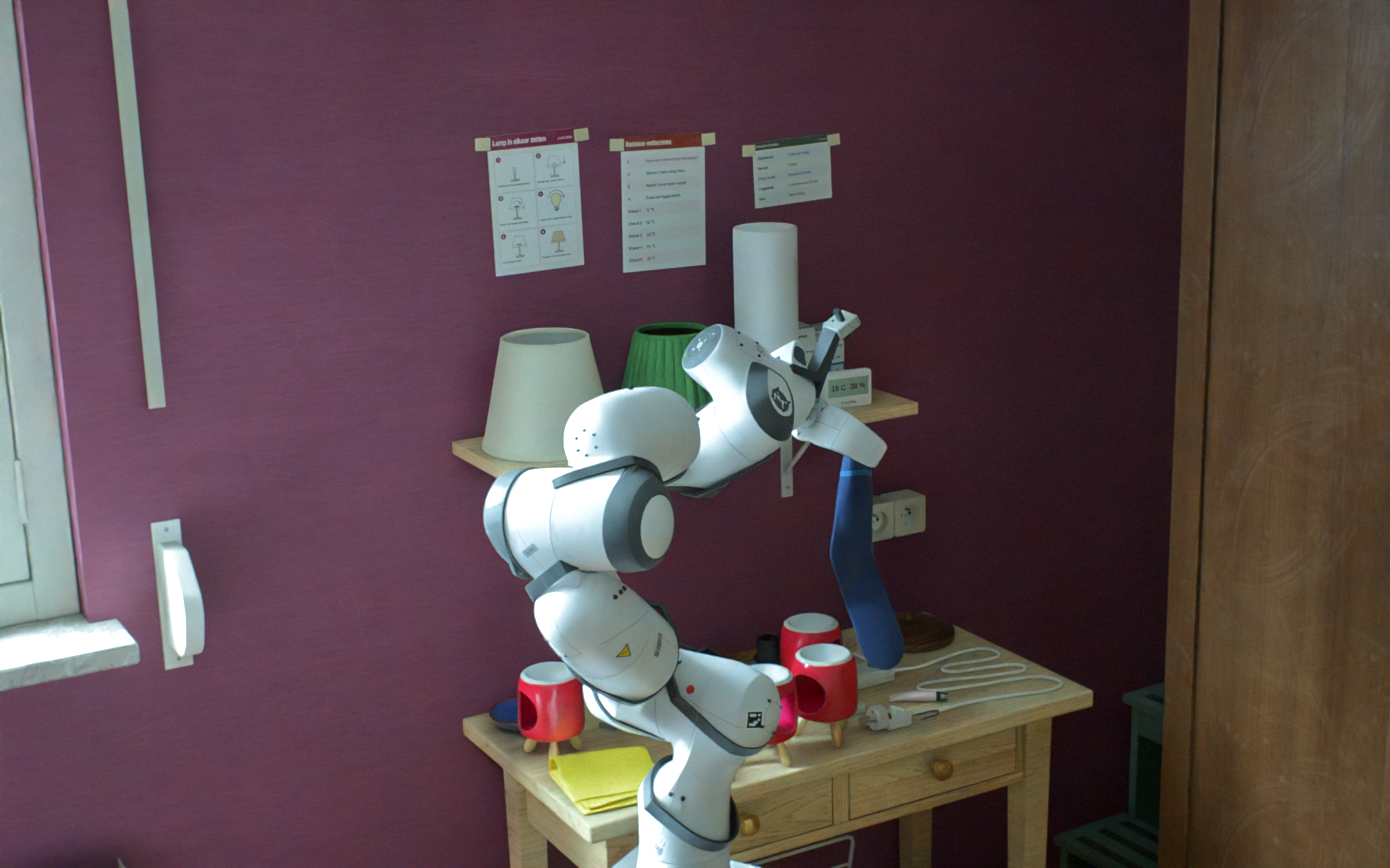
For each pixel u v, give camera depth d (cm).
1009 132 326.8
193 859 280.0
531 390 273.2
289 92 263.8
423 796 296.8
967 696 299.9
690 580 313.2
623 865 255.7
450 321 282.7
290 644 280.6
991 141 325.3
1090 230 340.2
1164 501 362.9
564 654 205.5
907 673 310.1
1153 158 344.1
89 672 254.5
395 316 278.3
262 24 260.1
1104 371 348.7
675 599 312.5
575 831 279.3
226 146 261.1
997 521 343.3
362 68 268.3
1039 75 327.5
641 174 293.3
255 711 280.1
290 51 262.8
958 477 336.8
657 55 290.7
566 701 275.6
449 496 288.5
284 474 274.8
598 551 198.8
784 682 272.8
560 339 285.8
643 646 207.9
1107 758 369.5
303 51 263.6
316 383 274.4
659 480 202.4
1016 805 307.4
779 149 304.6
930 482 333.9
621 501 197.4
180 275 261.6
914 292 323.8
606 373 297.5
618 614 204.0
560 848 285.3
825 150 308.9
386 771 292.7
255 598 276.5
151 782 274.4
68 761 267.7
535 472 205.7
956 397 332.9
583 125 286.9
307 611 280.9
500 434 276.0
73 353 256.6
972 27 318.5
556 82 283.3
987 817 356.9
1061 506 350.2
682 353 284.1
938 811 350.6
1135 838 358.8
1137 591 364.3
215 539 271.7
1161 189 346.5
